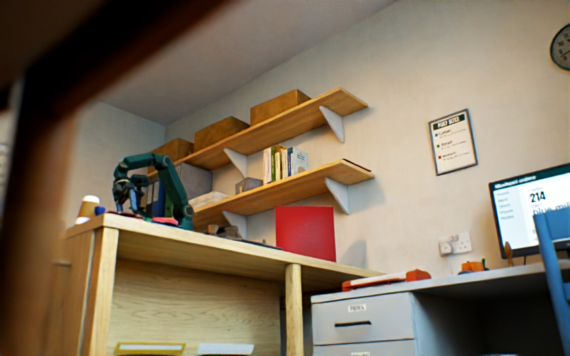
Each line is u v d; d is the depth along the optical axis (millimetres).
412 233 2368
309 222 2386
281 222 2371
